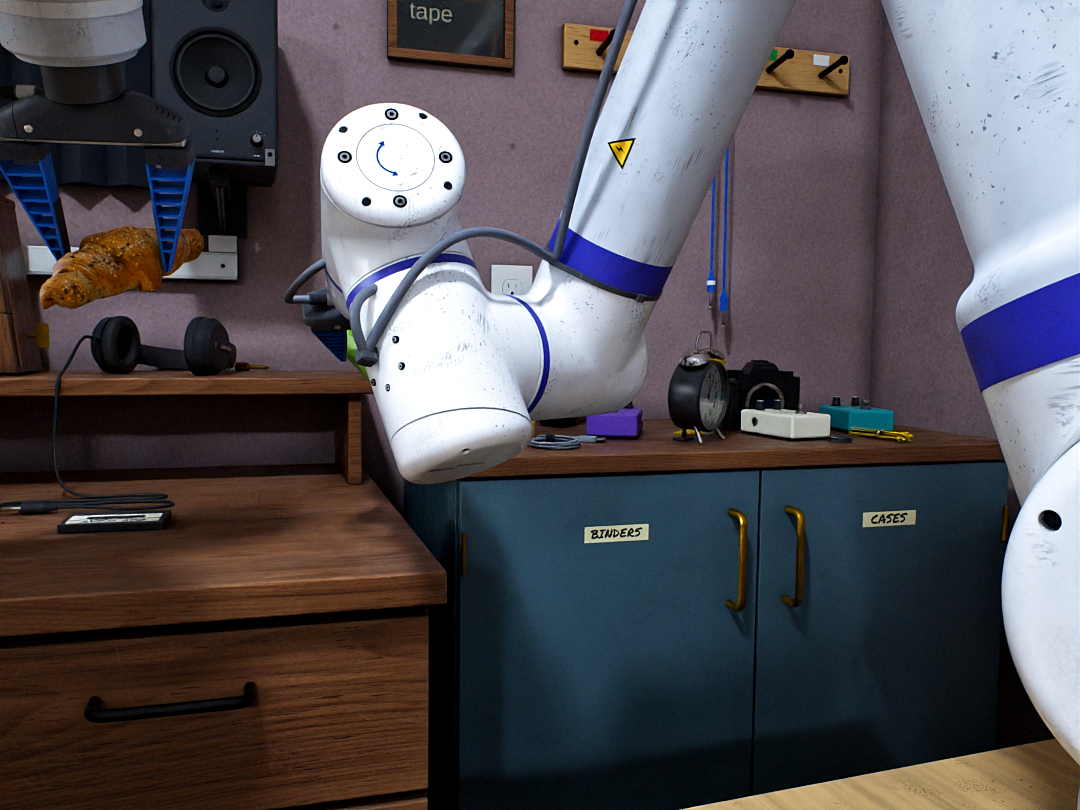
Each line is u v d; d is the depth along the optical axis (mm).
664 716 1207
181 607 756
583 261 710
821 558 1259
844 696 1286
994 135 367
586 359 730
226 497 1160
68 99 664
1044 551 333
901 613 1303
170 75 1164
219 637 787
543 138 1551
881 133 1731
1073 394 339
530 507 1133
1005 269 360
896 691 1310
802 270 1711
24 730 748
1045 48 347
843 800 583
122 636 772
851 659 1285
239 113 1192
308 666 810
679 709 1212
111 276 733
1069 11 342
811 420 1327
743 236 1671
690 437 1313
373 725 831
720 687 1228
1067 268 335
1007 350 364
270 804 809
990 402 390
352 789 829
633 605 1183
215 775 794
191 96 1175
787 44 1669
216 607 764
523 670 1146
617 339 736
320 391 1235
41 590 742
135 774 775
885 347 1725
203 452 1430
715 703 1227
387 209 624
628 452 1172
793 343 1717
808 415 1327
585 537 1156
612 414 1315
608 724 1184
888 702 1308
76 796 763
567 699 1165
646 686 1196
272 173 1263
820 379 1739
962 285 1537
